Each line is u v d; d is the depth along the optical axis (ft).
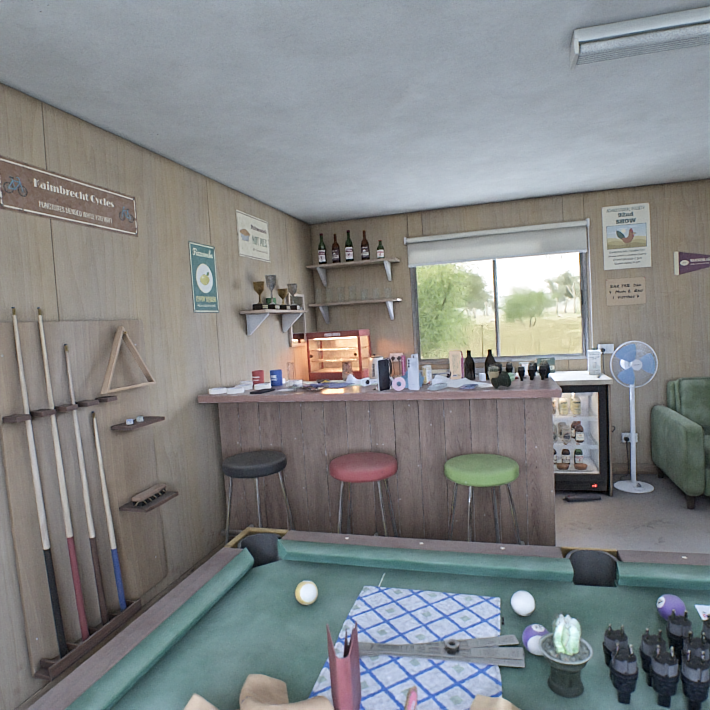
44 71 5.746
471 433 8.730
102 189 7.461
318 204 13.267
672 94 7.423
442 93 7.086
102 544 7.116
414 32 5.505
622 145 9.736
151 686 2.809
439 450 8.915
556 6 5.127
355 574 4.001
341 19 5.185
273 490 9.934
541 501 8.479
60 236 6.709
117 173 7.785
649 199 13.076
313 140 8.633
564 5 5.113
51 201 6.571
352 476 7.610
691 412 12.371
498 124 8.366
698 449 10.730
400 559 3.947
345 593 3.721
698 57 6.298
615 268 13.447
